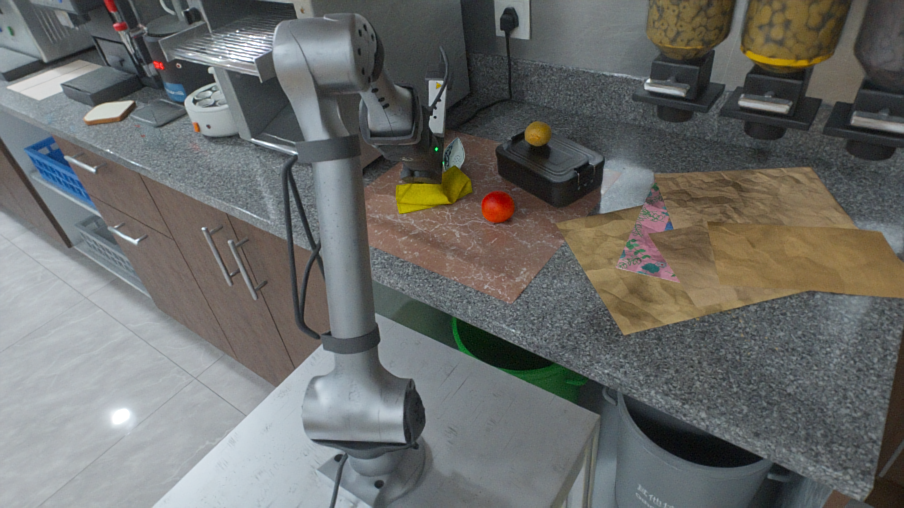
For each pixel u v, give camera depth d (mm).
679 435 1334
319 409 571
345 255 531
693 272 836
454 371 751
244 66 949
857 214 901
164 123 1463
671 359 726
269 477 662
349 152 510
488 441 666
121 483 1695
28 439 1857
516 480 626
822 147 1005
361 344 553
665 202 973
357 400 562
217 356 2050
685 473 970
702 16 723
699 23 729
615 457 1462
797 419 643
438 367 759
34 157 2124
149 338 2160
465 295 857
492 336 1448
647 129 1177
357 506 622
